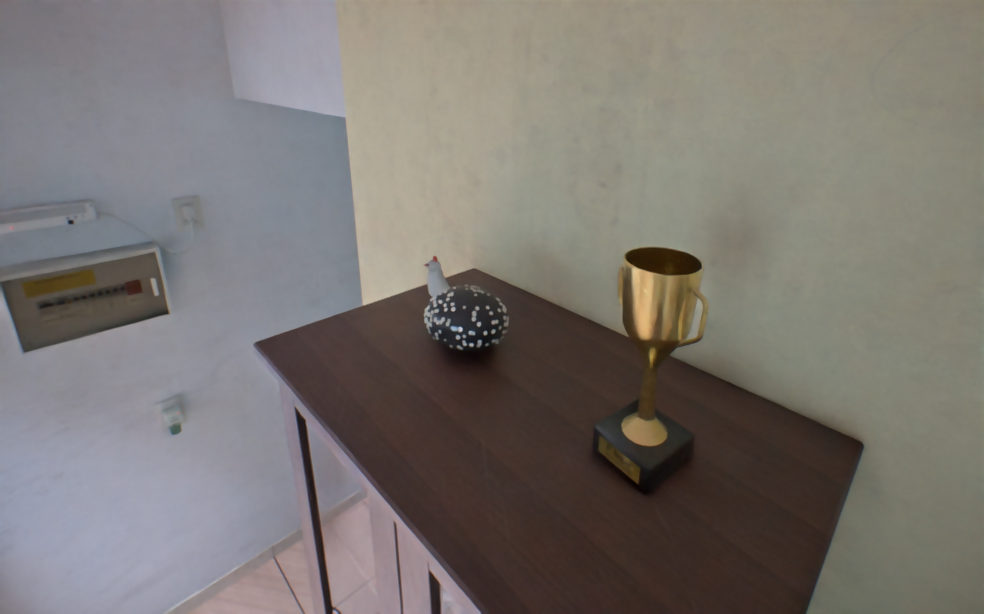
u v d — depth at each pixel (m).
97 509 1.655
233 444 1.953
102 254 1.474
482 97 0.785
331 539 0.755
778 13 0.464
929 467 0.452
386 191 1.069
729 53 0.503
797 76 0.463
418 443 0.461
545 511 0.394
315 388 0.535
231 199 1.752
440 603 0.441
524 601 0.326
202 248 1.717
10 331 1.400
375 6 0.951
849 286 0.469
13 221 1.330
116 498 1.690
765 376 0.546
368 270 1.214
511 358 0.606
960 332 0.416
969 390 0.420
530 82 0.705
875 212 0.442
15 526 1.504
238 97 1.659
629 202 0.627
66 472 1.570
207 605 1.989
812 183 0.473
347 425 0.481
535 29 0.679
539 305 0.749
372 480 0.419
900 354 0.450
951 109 0.391
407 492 0.407
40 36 1.317
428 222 0.974
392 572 0.483
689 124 0.549
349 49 1.057
